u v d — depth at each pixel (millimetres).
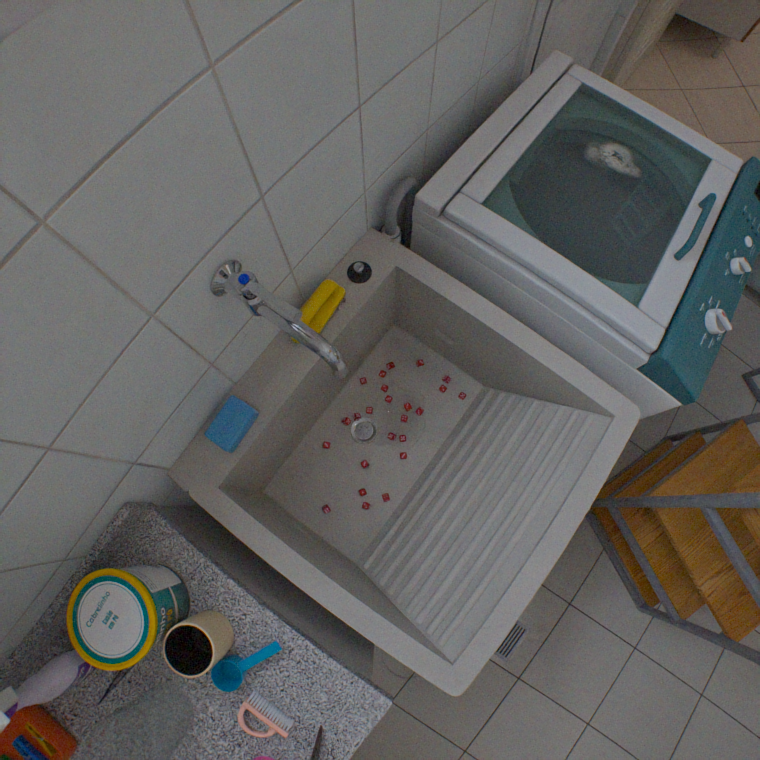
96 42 253
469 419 1056
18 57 227
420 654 685
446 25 600
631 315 748
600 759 1349
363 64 513
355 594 732
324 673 677
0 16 213
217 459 769
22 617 587
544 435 873
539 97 887
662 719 1379
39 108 250
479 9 645
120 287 420
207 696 663
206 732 647
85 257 358
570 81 903
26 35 224
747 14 1997
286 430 915
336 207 716
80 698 658
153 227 411
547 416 911
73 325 392
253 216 544
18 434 400
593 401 799
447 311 892
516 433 930
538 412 935
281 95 437
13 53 224
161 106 327
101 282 393
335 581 726
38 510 492
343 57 473
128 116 307
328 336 826
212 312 601
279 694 667
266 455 899
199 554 727
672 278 769
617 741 1364
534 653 1454
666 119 878
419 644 689
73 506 557
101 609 564
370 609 705
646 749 1355
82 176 307
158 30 281
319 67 453
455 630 730
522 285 834
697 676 1414
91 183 318
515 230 791
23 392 378
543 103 880
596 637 1463
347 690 669
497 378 1017
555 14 949
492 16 698
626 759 1348
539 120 866
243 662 646
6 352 337
